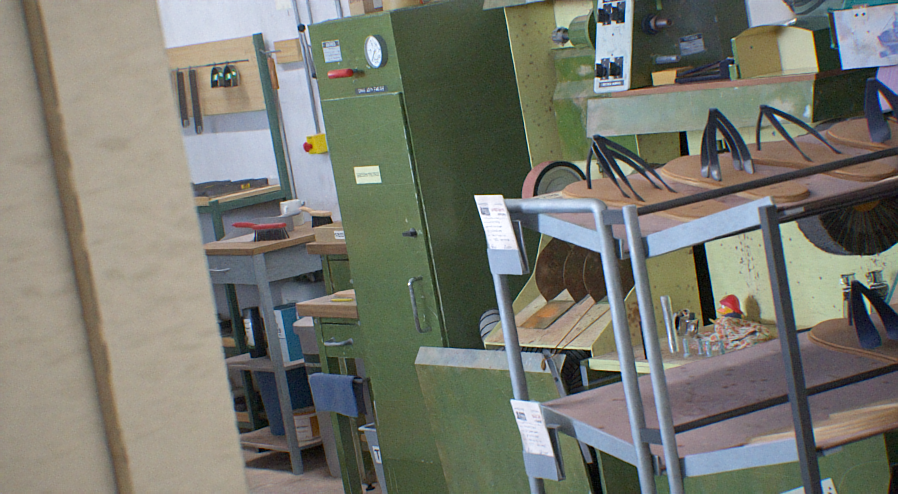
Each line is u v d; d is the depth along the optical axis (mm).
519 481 6569
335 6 9723
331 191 10038
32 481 1315
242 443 9910
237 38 10327
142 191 1342
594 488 6695
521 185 7005
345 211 7167
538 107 6780
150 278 1344
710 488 6153
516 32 6743
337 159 7144
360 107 6982
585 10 6688
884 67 4868
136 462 1336
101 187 1327
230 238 9995
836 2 5661
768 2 7757
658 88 6025
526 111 6760
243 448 10359
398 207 6925
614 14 6127
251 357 9932
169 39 10918
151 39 1347
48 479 1321
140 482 1337
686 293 6445
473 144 6924
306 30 9941
